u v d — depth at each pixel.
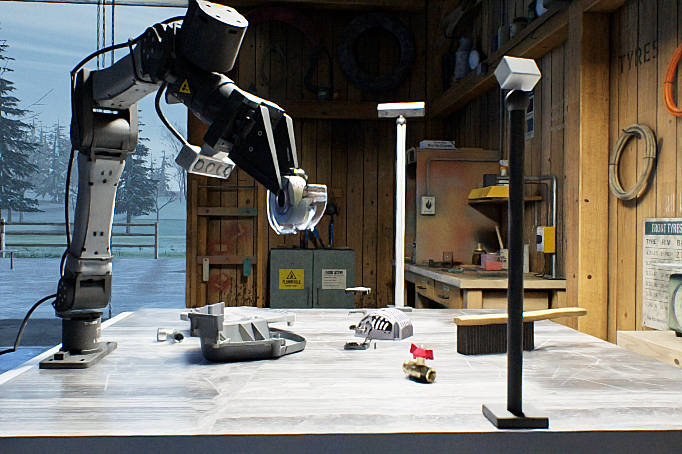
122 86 0.942
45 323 7.396
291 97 6.071
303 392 0.893
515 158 0.766
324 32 6.097
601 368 1.065
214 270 6.008
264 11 5.971
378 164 6.143
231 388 0.911
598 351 1.213
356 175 6.124
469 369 1.048
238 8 6.027
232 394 0.879
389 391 0.903
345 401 0.850
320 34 6.094
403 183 1.764
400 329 1.306
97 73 0.996
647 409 0.826
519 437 0.733
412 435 0.725
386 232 6.149
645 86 2.747
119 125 1.033
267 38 6.051
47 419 0.759
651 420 0.778
